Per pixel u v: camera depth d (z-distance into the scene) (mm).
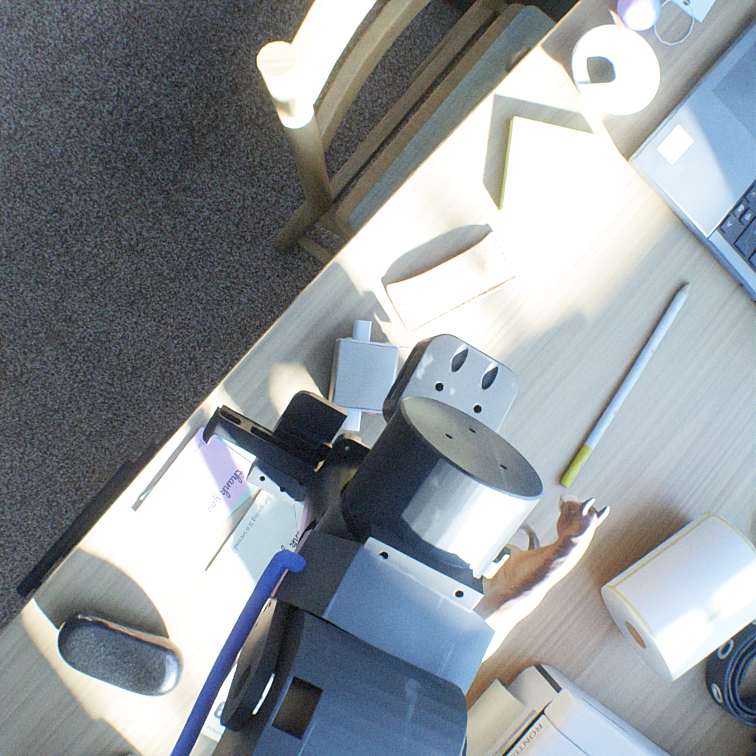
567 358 607
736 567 536
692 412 621
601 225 608
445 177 592
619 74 582
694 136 599
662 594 540
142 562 572
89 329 1276
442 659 256
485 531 264
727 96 602
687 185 599
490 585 487
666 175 597
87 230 1271
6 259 1256
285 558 266
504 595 474
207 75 1287
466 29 906
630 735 540
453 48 905
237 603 581
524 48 650
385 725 220
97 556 568
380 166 880
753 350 627
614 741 497
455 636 259
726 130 603
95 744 571
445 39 1072
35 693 564
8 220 1254
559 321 605
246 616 263
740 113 604
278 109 586
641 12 575
